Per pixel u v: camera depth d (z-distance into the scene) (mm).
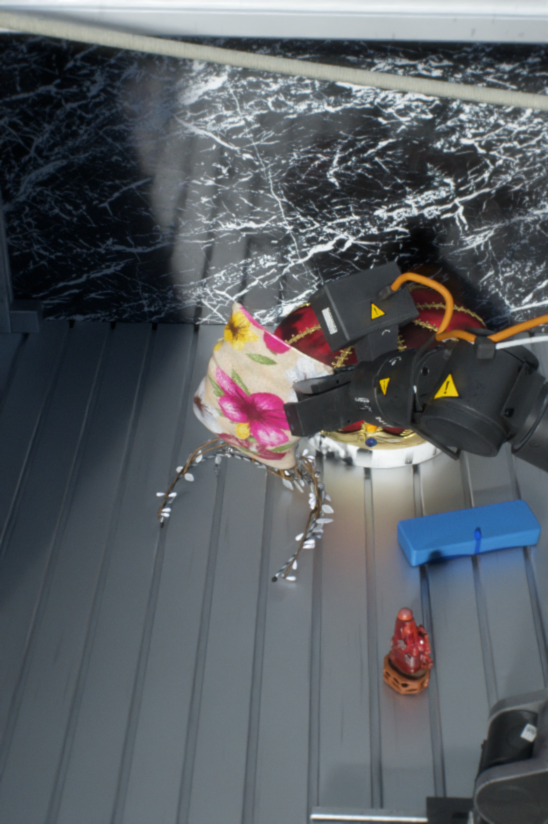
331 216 1886
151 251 1927
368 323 1012
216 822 1272
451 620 1494
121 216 1897
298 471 1637
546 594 1529
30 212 1898
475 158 1830
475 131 1809
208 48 543
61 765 1341
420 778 1316
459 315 1721
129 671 1428
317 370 1117
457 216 1880
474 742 1353
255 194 1871
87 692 1403
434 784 1311
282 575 1543
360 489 1680
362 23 713
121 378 1874
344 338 1006
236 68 1770
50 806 1290
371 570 1577
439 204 1871
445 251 1911
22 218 1904
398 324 1031
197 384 1864
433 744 1366
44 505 1649
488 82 1770
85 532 1609
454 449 1748
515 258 1914
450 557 1569
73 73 1781
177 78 1780
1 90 1798
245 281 1949
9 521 1636
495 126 1804
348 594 1526
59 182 1871
